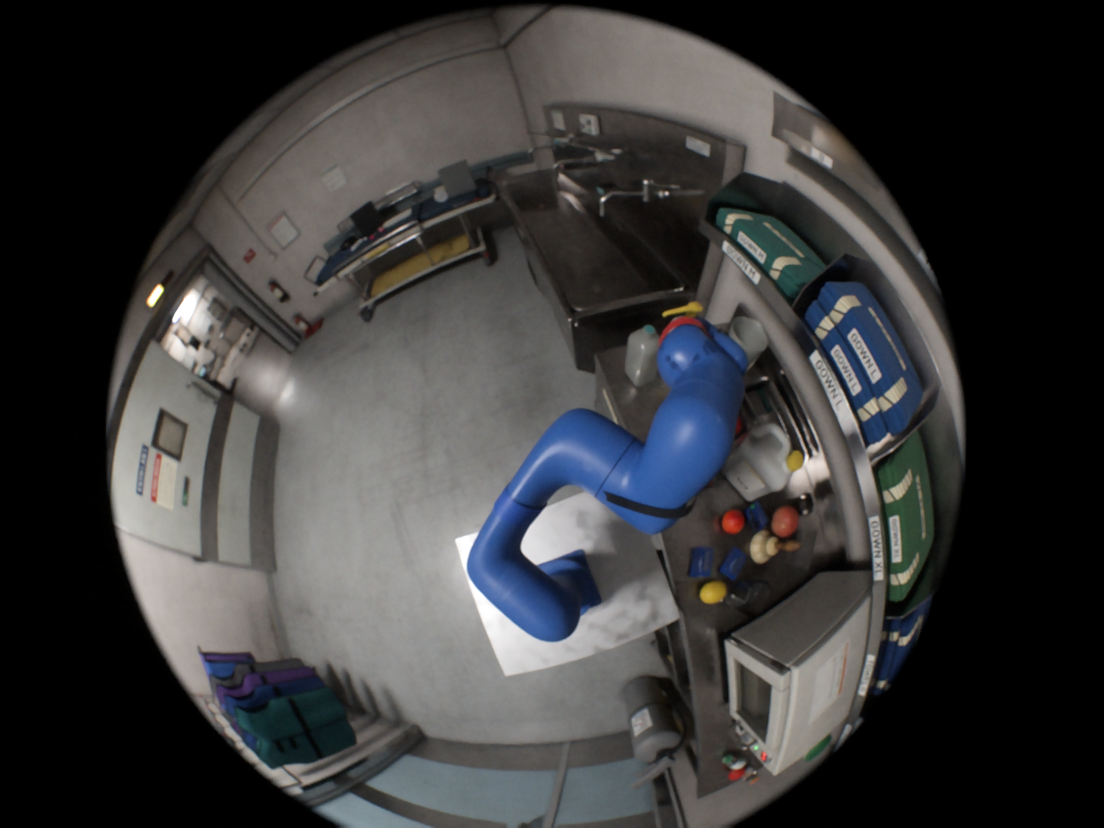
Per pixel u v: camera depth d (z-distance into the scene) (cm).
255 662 67.9
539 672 120.8
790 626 30.0
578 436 28.4
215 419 137.2
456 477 169.9
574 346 93.5
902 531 9.6
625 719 98.7
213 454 130.4
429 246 261.4
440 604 144.1
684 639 48.4
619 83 36.7
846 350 19.9
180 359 269.6
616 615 50.3
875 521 15.6
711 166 36.3
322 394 228.9
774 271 28.7
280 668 81.4
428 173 176.4
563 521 59.6
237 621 98.1
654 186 59.3
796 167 16.0
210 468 123.9
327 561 166.5
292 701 51.5
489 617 54.7
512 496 30.8
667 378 30.9
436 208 171.6
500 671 124.0
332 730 58.9
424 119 115.0
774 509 52.2
